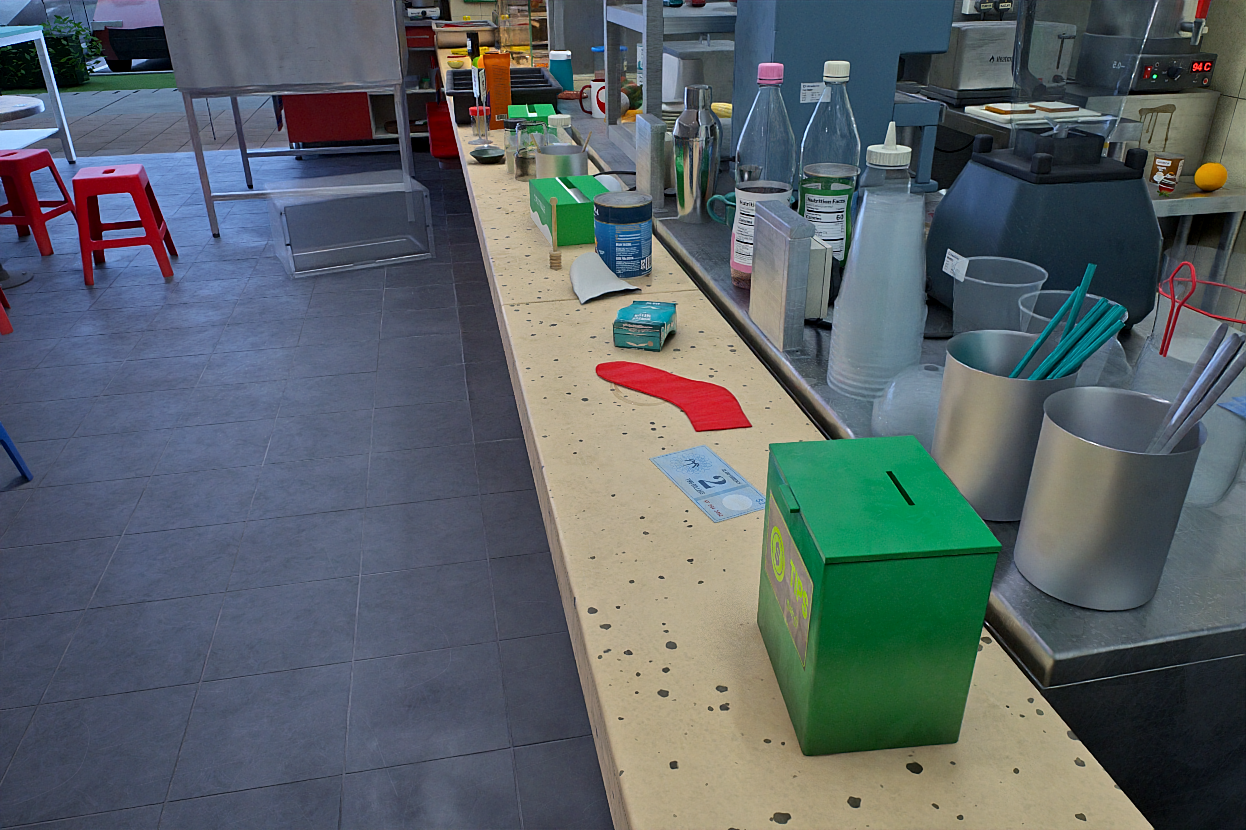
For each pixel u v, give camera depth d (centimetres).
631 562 74.7
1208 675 66.0
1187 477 61.5
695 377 106.7
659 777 55.3
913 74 171.3
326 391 303.7
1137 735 67.5
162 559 220.3
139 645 192.9
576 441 93.1
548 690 180.3
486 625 197.8
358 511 238.5
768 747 57.3
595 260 134.2
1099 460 61.0
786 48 154.3
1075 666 62.3
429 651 190.8
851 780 54.9
